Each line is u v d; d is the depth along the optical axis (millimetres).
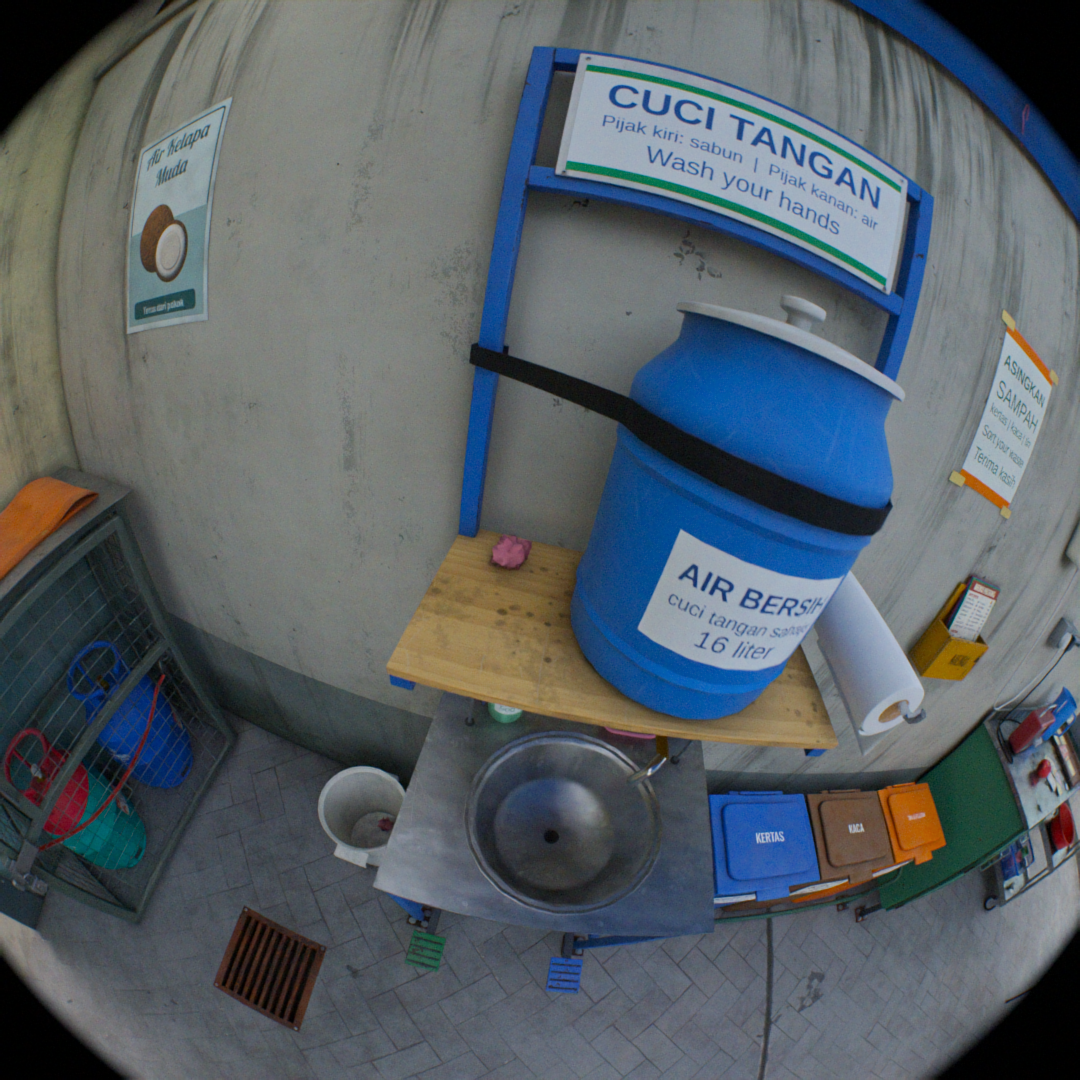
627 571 330
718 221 306
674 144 262
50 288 388
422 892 416
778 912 831
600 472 539
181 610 945
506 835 594
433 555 659
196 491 677
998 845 398
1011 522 414
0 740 348
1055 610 431
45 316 416
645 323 426
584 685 386
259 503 663
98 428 632
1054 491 341
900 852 611
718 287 385
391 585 712
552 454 536
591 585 386
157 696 863
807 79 182
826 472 210
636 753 661
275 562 739
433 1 179
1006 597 492
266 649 929
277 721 1185
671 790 602
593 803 660
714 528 260
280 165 337
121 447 651
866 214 244
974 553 470
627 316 425
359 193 369
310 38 198
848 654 374
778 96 217
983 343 296
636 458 300
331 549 691
